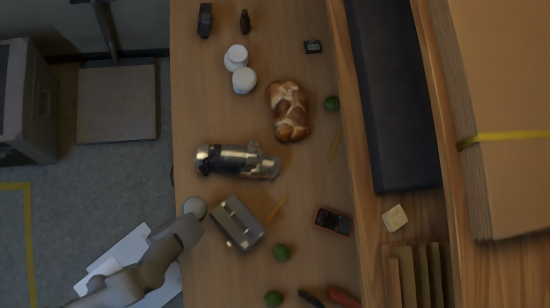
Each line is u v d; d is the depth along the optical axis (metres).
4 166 1.950
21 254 2.008
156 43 2.177
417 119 0.837
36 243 2.035
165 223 1.126
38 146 1.740
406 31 0.871
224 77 1.478
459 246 0.507
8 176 2.063
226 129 1.446
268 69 1.513
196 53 1.475
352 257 1.448
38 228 2.051
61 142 2.152
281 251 1.357
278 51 1.532
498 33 0.521
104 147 2.192
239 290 1.360
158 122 2.269
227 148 1.268
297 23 1.567
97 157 2.176
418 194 0.869
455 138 0.533
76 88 2.216
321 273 1.419
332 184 1.481
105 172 2.171
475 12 0.520
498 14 0.529
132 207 2.167
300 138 1.447
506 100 0.503
